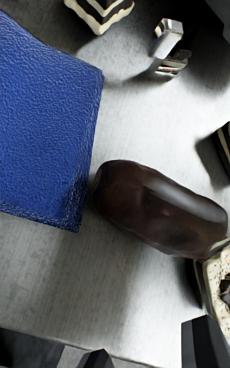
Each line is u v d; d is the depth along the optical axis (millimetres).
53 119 205
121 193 170
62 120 208
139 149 245
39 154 196
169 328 231
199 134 283
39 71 201
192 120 281
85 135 215
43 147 198
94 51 239
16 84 188
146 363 217
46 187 194
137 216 175
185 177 265
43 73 203
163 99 267
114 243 220
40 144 197
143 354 216
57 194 197
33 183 191
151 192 170
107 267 214
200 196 211
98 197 183
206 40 314
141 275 226
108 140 232
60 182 200
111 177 174
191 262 242
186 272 248
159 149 256
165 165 256
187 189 207
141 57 263
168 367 225
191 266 244
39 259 191
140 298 223
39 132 198
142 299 223
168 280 238
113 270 216
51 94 206
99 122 230
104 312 207
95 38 242
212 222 190
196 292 250
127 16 263
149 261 232
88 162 216
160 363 222
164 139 260
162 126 261
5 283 179
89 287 205
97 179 186
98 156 225
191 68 293
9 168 184
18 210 183
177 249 201
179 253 213
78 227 206
